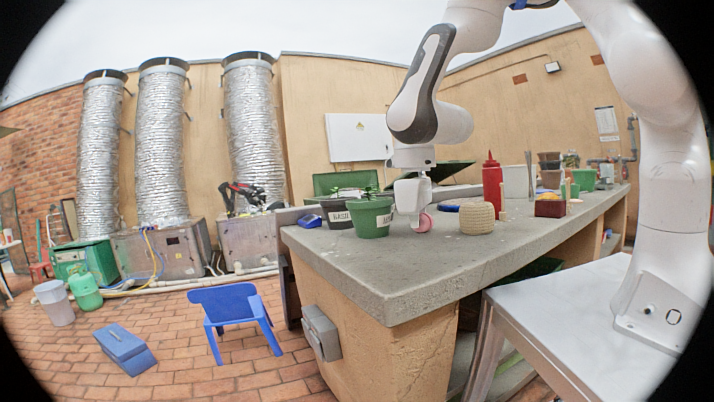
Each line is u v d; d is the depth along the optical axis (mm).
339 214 673
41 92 1850
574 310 248
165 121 2491
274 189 3055
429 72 346
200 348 1120
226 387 823
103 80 2040
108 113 2230
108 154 2320
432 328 346
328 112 3841
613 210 1223
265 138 2969
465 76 3477
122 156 2824
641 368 98
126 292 1722
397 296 280
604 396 96
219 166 3484
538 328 238
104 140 2236
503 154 3286
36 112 1908
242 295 1005
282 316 1512
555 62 2080
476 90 3388
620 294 206
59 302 1041
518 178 961
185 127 3203
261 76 2944
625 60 112
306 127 3720
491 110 3266
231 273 2465
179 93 2642
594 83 1799
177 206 2639
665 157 144
